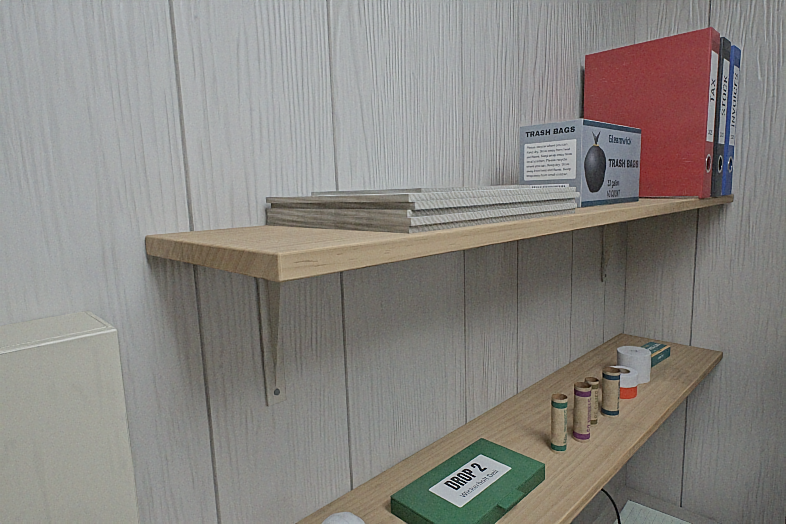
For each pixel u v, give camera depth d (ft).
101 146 1.348
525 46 2.793
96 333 1.129
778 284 3.430
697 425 3.918
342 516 1.654
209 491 1.656
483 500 1.891
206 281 1.589
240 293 1.677
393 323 2.218
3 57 1.187
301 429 1.906
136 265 1.436
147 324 1.471
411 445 2.376
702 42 2.740
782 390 3.490
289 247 0.985
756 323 3.551
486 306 2.733
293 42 1.742
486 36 2.530
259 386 1.759
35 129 1.242
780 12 3.240
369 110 2.014
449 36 2.326
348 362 2.046
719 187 3.110
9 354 1.018
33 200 1.251
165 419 1.533
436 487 1.982
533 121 2.921
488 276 2.722
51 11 1.245
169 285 1.508
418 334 2.345
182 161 1.504
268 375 1.760
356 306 2.052
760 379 3.576
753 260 3.516
